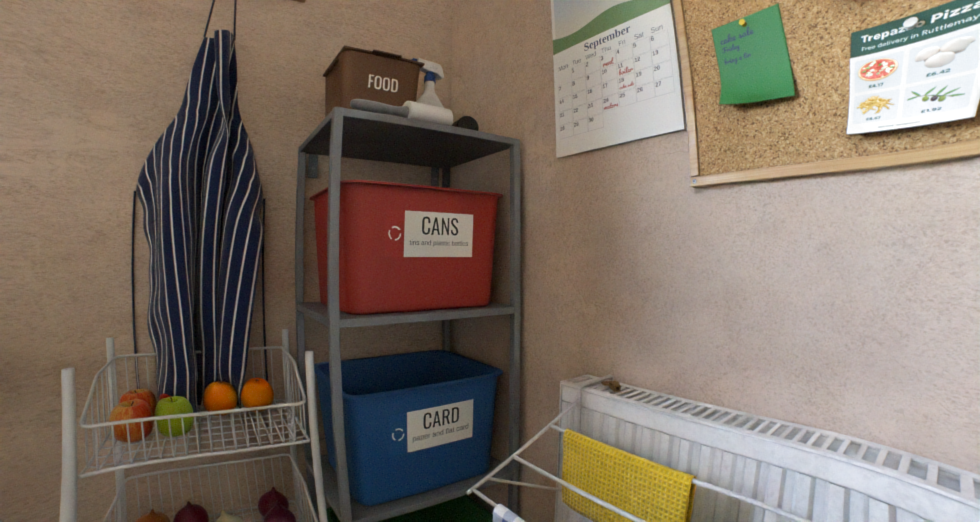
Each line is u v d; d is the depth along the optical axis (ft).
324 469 3.090
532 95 3.176
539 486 2.126
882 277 1.397
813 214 1.622
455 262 2.978
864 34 1.389
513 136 3.368
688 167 2.149
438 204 2.877
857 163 1.426
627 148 2.478
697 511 1.694
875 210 1.415
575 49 2.768
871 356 1.421
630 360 2.458
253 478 3.061
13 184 2.204
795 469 1.369
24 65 2.235
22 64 2.231
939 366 1.263
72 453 1.667
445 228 2.916
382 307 2.686
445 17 4.129
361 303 2.609
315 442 2.394
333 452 3.007
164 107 2.703
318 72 3.408
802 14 1.564
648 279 2.368
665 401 2.082
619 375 2.521
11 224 2.200
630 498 1.706
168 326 2.461
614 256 2.570
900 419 1.340
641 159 2.398
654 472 1.610
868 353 1.430
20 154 2.221
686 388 2.144
